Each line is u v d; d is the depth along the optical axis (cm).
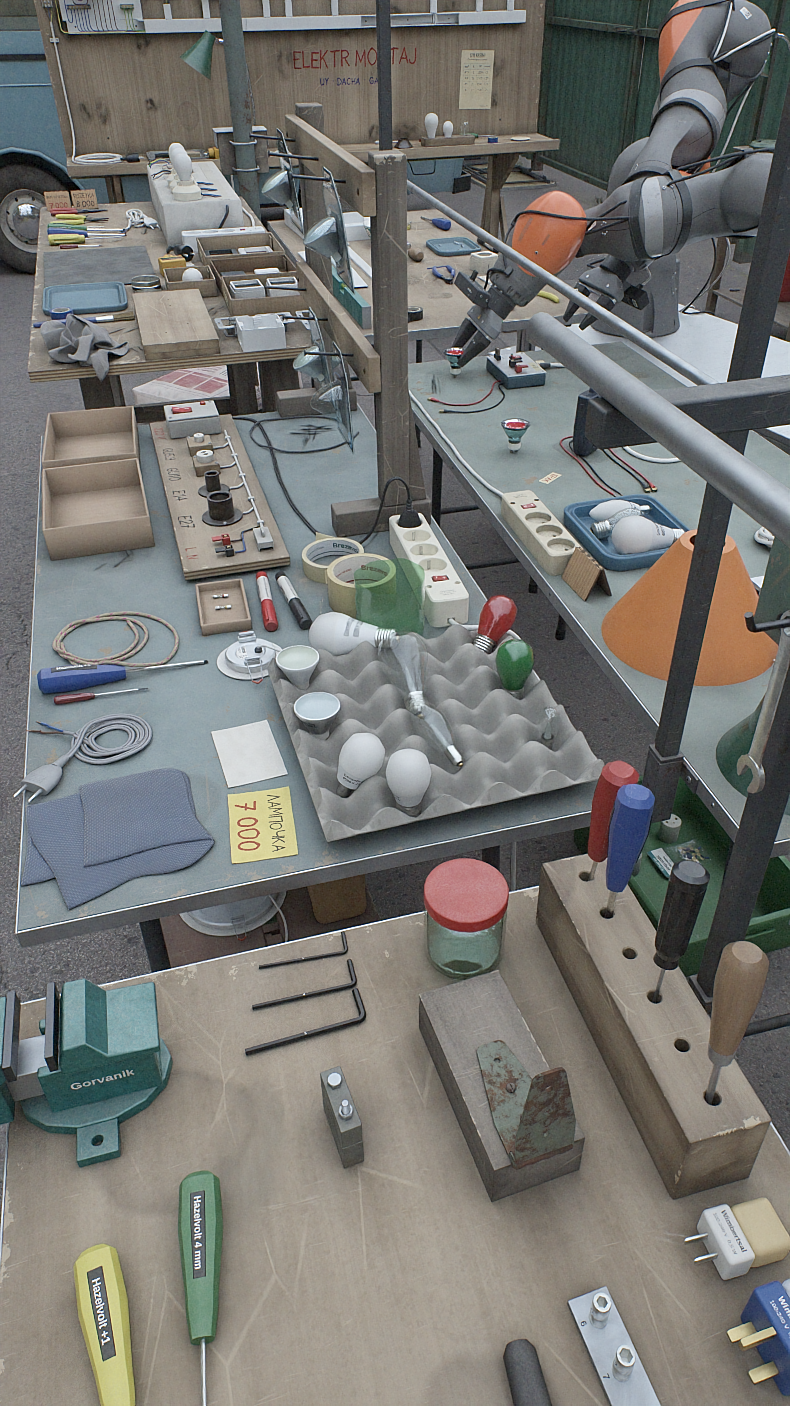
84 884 91.4
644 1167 71.0
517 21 416.4
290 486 161.2
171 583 136.3
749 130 535.8
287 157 139.1
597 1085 76.1
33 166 531.5
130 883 91.9
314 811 99.4
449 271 257.9
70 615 129.9
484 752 100.6
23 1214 69.0
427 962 85.5
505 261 187.8
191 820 97.8
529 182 757.3
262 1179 70.6
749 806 70.0
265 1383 60.8
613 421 46.8
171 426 170.4
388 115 166.6
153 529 149.4
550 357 211.3
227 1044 79.3
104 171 387.9
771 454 168.9
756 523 148.6
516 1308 63.8
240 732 109.6
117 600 132.8
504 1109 69.6
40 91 509.2
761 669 117.6
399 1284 65.0
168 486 156.5
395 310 128.9
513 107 438.7
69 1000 72.0
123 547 143.7
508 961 85.5
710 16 199.0
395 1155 71.9
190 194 247.8
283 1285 65.1
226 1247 67.0
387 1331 62.9
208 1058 78.3
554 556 135.0
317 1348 62.2
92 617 128.6
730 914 75.4
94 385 203.0
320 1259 66.3
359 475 164.4
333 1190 69.9
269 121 416.5
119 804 99.6
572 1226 67.8
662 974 72.7
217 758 106.2
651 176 192.2
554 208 182.0
